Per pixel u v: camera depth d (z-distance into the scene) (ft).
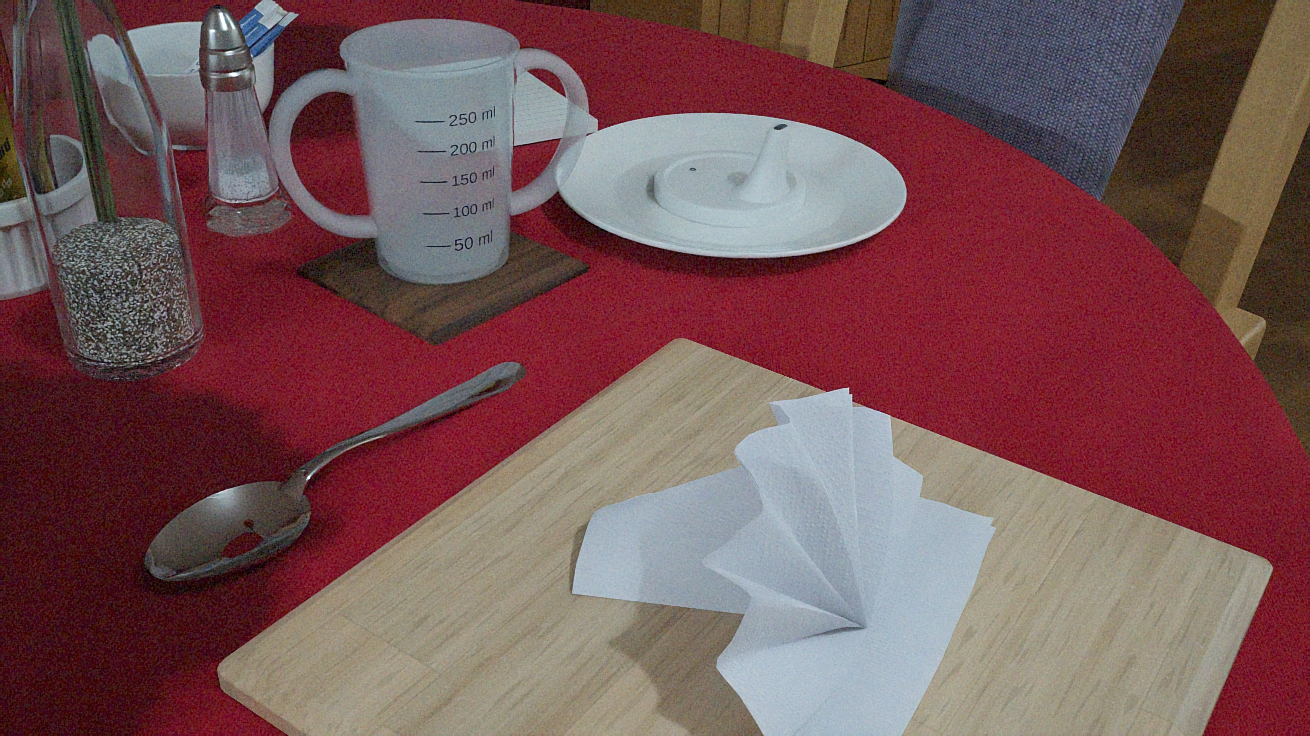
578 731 1.161
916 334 1.887
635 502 1.339
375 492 1.517
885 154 2.488
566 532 1.403
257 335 1.818
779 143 2.126
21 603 1.334
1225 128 9.767
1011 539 1.420
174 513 1.470
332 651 1.236
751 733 1.166
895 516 1.380
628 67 2.882
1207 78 10.790
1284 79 2.703
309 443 1.597
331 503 1.496
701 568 1.289
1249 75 2.755
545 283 1.956
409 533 1.396
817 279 2.026
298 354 1.777
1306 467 1.632
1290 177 8.967
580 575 1.325
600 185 2.248
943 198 2.316
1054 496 1.491
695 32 3.124
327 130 2.485
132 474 1.530
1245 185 2.793
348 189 2.256
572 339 1.839
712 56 2.965
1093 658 1.264
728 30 8.701
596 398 1.646
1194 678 1.246
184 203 2.183
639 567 1.310
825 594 1.228
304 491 1.513
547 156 2.419
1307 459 1.652
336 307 1.895
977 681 1.232
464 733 1.154
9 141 1.932
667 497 1.310
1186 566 1.391
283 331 1.830
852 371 1.790
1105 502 1.485
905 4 3.390
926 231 2.193
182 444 1.586
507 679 1.213
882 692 1.207
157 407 1.653
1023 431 1.676
